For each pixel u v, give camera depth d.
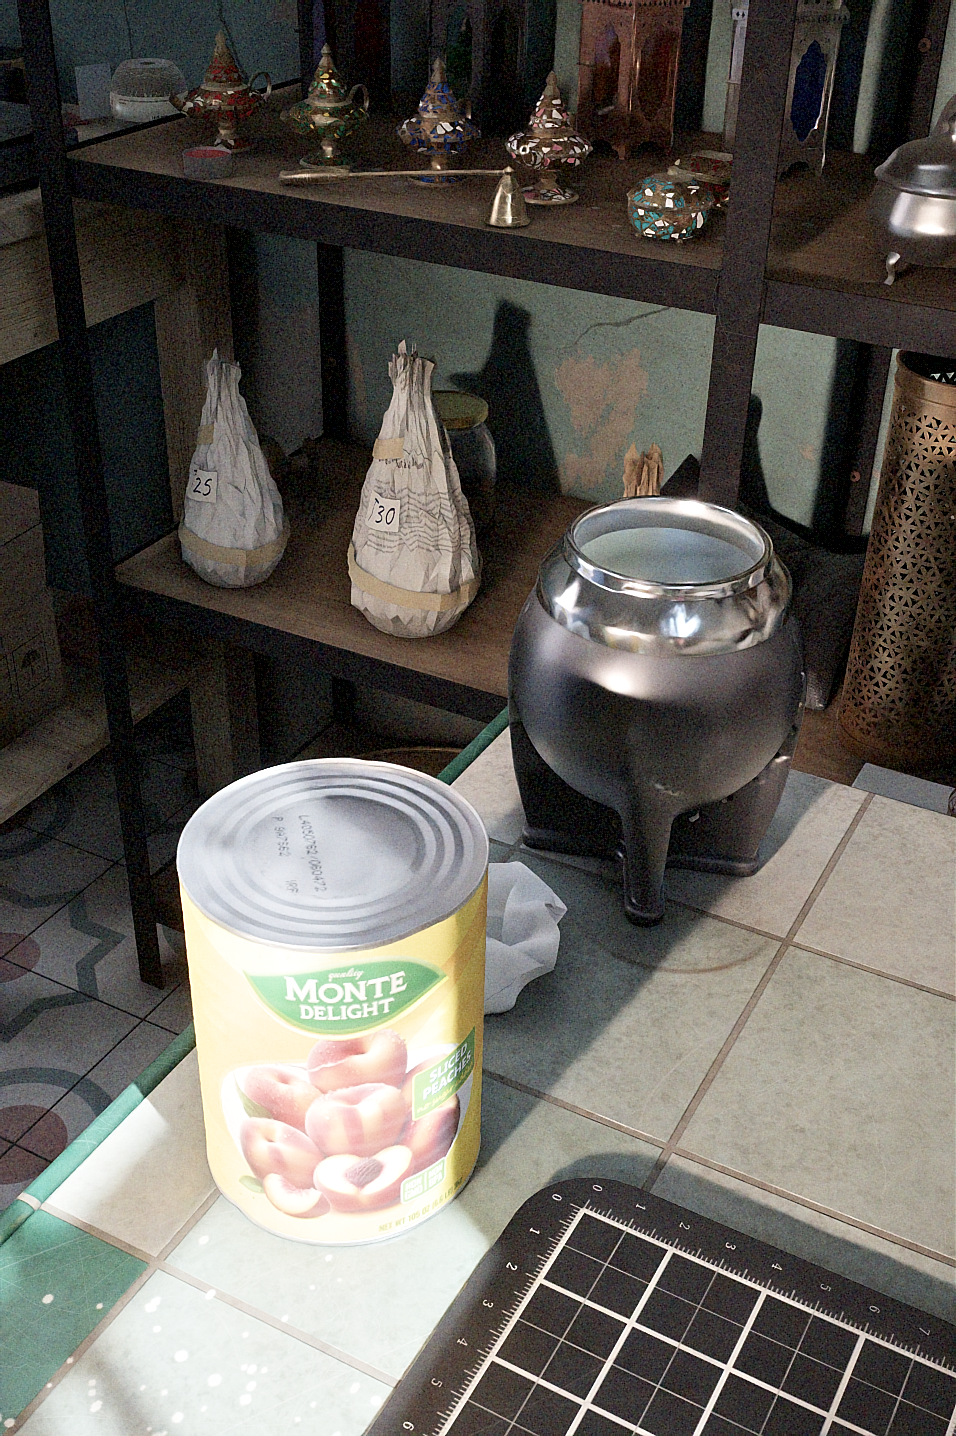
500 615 1.435
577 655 0.473
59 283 1.320
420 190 1.215
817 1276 0.400
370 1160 0.393
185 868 0.378
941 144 1.003
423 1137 0.398
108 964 1.769
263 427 1.815
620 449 1.605
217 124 1.388
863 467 1.485
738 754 0.480
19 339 1.477
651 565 0.529
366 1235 0.408
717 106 1.395
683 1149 0.439
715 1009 0.486
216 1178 0.423
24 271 1.459
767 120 0.980
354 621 1.420
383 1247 0.409
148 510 1.966
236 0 1.572
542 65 1.454
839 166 1.309
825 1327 0.388
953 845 0.560
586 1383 0.374
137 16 1.635
